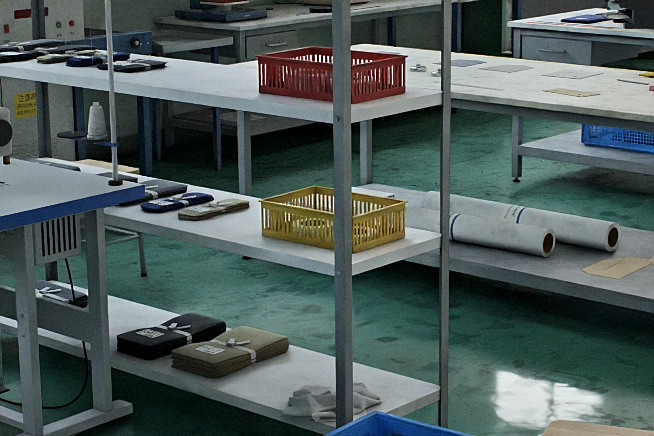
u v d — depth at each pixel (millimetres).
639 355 5433
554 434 3474
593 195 7905
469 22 11188
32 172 4862
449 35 4469
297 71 4404
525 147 8151
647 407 4932
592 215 7481
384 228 4499
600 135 8097
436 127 9847
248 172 6659
